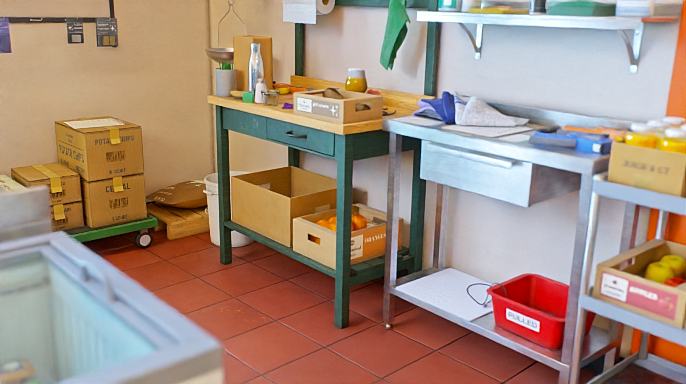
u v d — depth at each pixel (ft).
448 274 9.604
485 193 7.638
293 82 11.840
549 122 8.297
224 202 11.298
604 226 8.066
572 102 8.112
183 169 14.259
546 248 8.718
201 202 13.183
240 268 11.451
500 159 7.292
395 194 8.905
